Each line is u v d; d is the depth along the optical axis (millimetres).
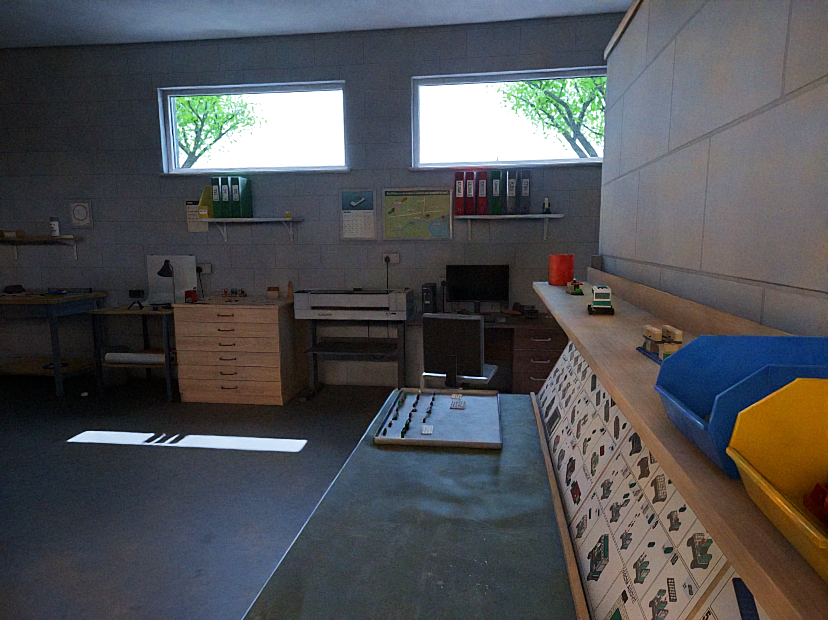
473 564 951
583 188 4781
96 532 2729
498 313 4878
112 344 5668
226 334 4679
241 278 5363
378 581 907
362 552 989
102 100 5326
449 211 4973
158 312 4709
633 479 916
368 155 5018
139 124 5304
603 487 1011
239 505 2971
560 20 4631
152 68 5210
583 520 1020
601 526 939
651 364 675
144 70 5224
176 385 5397
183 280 5381
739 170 797
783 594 247
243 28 4831
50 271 5658
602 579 846
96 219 5505
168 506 2974
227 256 5354
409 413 1710
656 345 728
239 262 5344
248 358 4679
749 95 772
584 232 4829
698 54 972
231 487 3185
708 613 598
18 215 5624
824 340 434
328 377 5368
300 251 5238
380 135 4978
